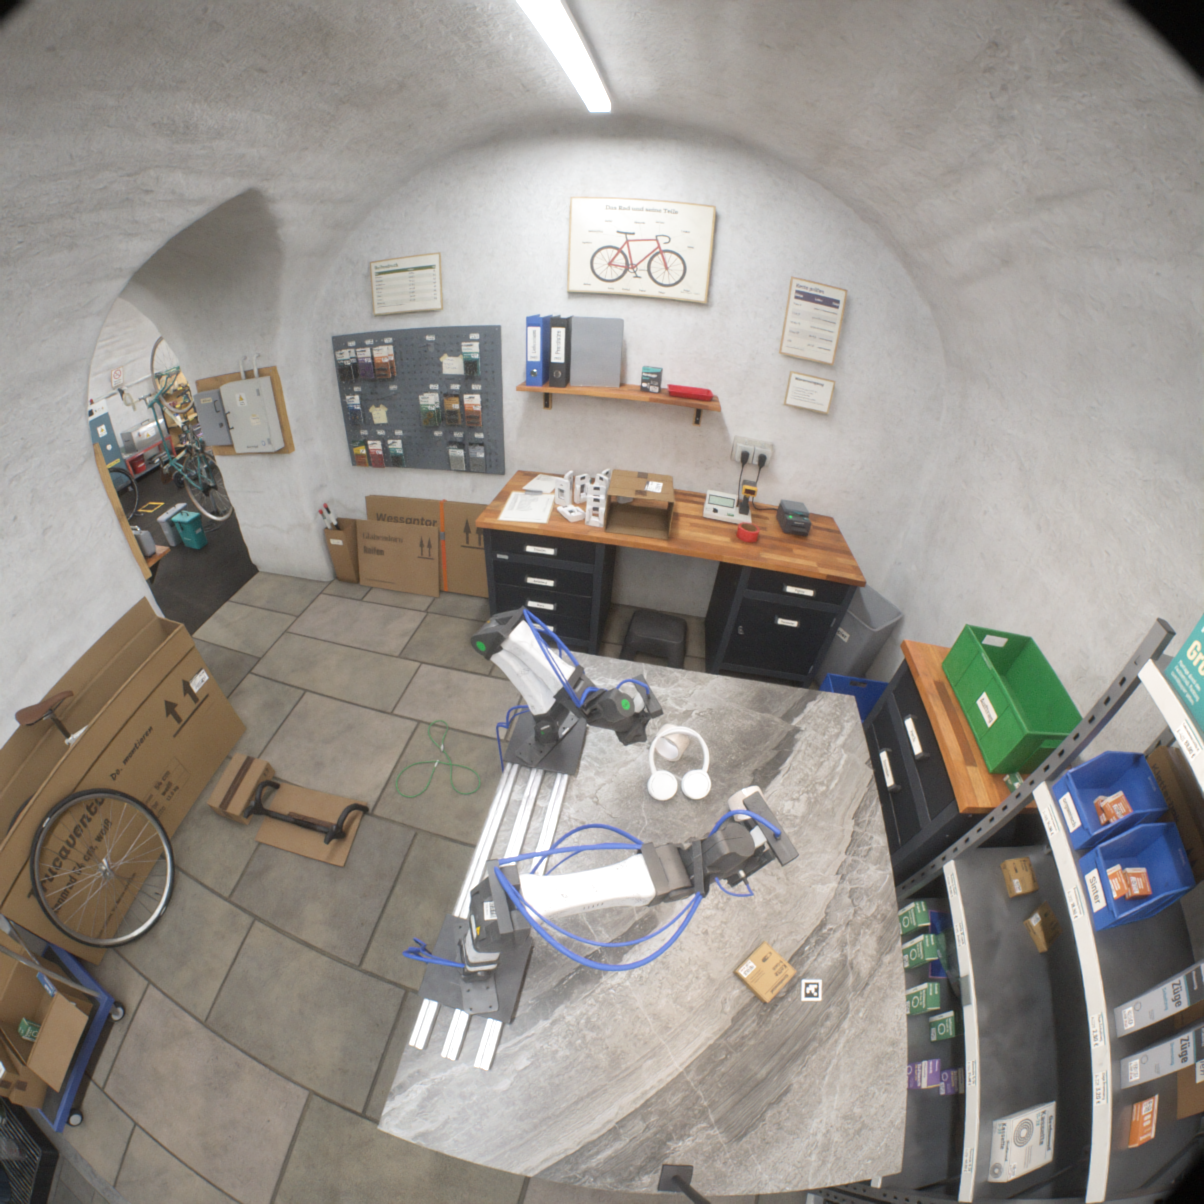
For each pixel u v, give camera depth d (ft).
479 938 1.766
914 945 2.986
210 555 10.998
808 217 4.686
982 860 2.689
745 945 2.826
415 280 6.286
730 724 4.475
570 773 3.888
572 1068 2.177
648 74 2.883
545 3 1.471
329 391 7.941
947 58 0.872
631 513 6.952
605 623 9.111
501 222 5.624
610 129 4.438
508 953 2.706
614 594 9.646
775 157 4.196
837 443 6.724
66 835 3.232
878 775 4.230
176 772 5.228
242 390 6.843
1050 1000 1.601
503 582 7.364
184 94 1.309
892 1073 1.859
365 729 7.020
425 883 5.214
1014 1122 0.928
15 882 2.325
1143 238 0.786
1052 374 2.845
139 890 4.270
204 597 9.509
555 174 5.032
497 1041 2.276
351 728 7.011
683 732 3.955
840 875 3.195
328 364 7.574
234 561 10.748
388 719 7.210
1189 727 0.948
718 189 4.758
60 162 0.953
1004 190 1.708
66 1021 1.903
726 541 6.456
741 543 6.438
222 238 4.331
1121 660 2.442
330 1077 3.163
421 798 6.166
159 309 5.952
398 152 4.257
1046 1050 1.306
